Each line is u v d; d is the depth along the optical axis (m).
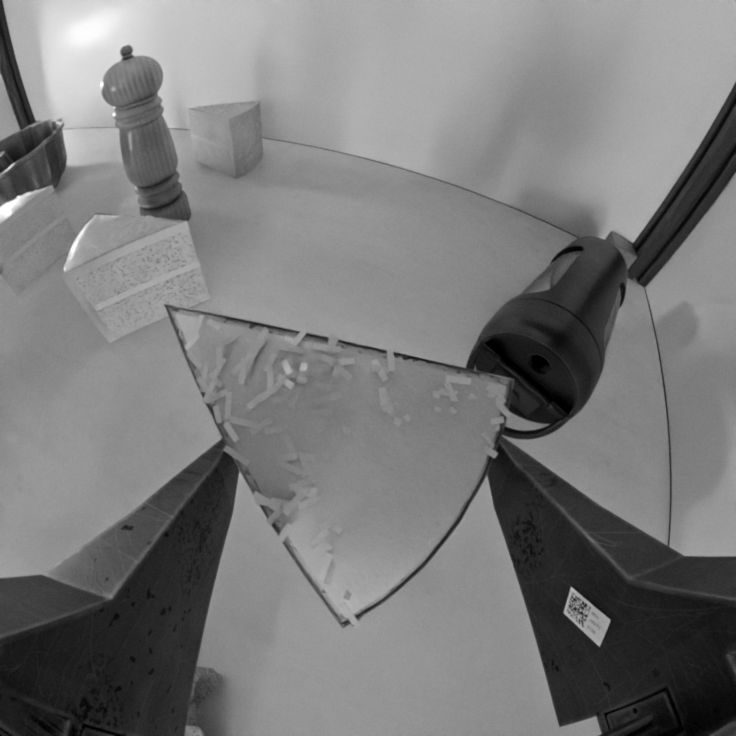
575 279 0.225
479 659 0.167
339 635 0.170
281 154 0.434
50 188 0.239
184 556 0.059
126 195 0.362
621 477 0.243
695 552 0.178
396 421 0.080
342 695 0.149
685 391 0.265
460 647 0.171
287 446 0.079
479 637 0.175
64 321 0.254
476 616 0.183
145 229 0.203
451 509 0.075
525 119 0.326
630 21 0.176
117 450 0.207
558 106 0.295
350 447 0.078
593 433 0.262
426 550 0.072
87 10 0.268
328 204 0.375
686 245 0.305
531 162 0.367
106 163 0.411
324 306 0.295
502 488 0.085
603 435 0.262
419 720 0.143
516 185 0.401
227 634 0.160
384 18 0.275
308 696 0.146
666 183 0.298
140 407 0.227
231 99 0.415
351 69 0.342
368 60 0.327
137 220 0.210
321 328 0.283
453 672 0.162
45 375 0.224
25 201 0.222
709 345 0.243
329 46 0.321
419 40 0.289
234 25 0.310
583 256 0.252
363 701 0.148
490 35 0.258
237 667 0.150
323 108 0.399
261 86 0.388
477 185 0.424
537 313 0.202
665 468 0.251
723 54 0.141
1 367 0.218
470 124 0.358
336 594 0.070
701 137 0.230
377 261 0.332
